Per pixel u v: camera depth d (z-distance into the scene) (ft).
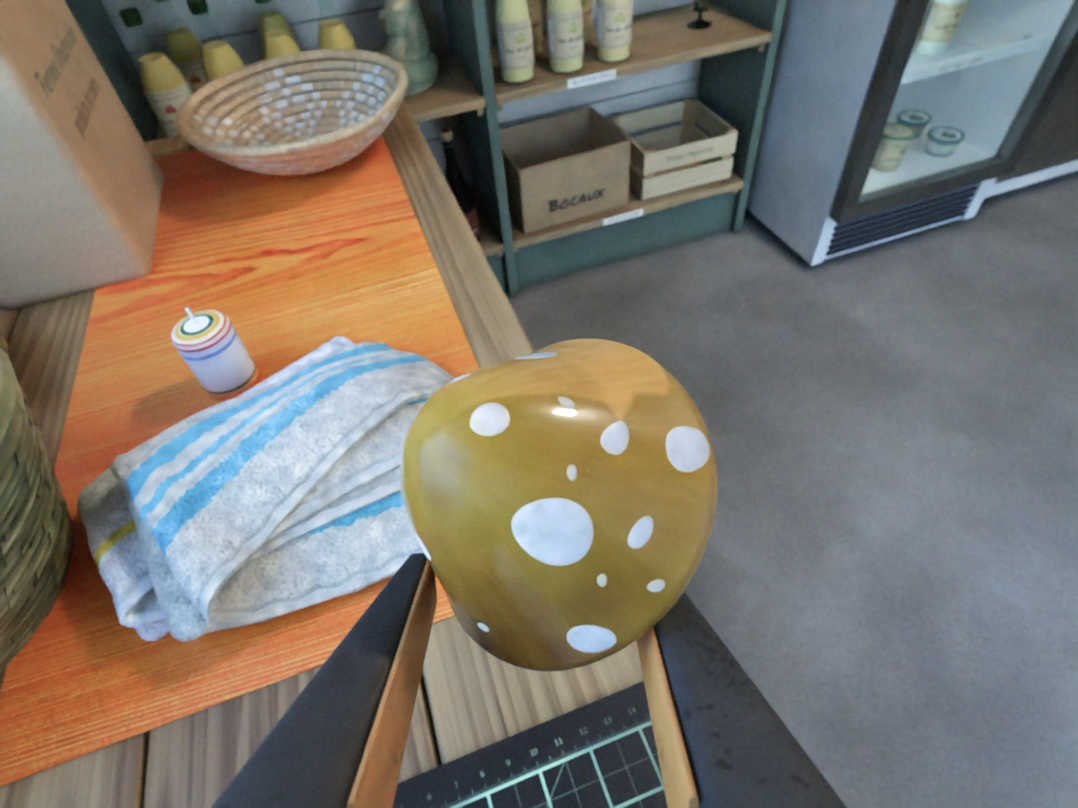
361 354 1.476
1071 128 6.400
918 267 6.231
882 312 5.830
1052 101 6.037
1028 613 3.902
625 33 5.027
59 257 1.815
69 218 1.754
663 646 0.339
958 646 3.799
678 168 6.600
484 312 1.707
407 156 2.362
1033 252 6.253
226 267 1.941
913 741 3.481
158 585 1.082
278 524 1.122
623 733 0.976
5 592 1.044
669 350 5.699
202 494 1.114
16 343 1.764
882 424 4.959
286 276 1.885
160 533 1.066
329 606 1.160
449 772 0.957
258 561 1.125
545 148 6.422
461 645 1.096
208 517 1.094
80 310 1.848
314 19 5.132
